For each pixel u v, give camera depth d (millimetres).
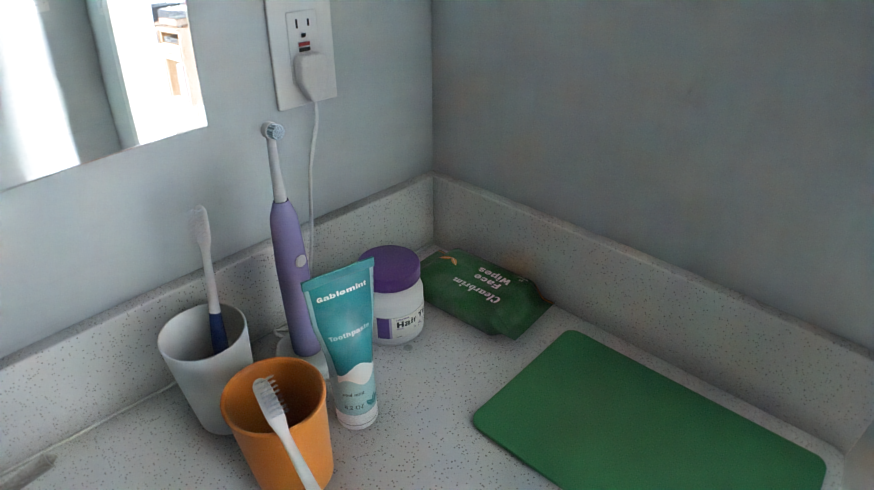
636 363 487
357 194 591
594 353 502
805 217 364
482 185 618
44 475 369
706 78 385
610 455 396
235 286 489
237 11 410
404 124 605
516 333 514
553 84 494
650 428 417
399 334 514
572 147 506
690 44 383
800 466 364
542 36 481
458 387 473
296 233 422
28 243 350
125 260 416
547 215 556
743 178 392
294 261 430
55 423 391
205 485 377
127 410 440
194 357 433
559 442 410
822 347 369
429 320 558
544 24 474
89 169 368
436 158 659
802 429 404
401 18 541
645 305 491
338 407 421
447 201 648
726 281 436
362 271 376
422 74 596
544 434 418
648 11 397
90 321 401
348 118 541
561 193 538
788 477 357
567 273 551
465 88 578
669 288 464
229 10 404
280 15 434
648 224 476
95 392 413
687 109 407
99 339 401
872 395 345
